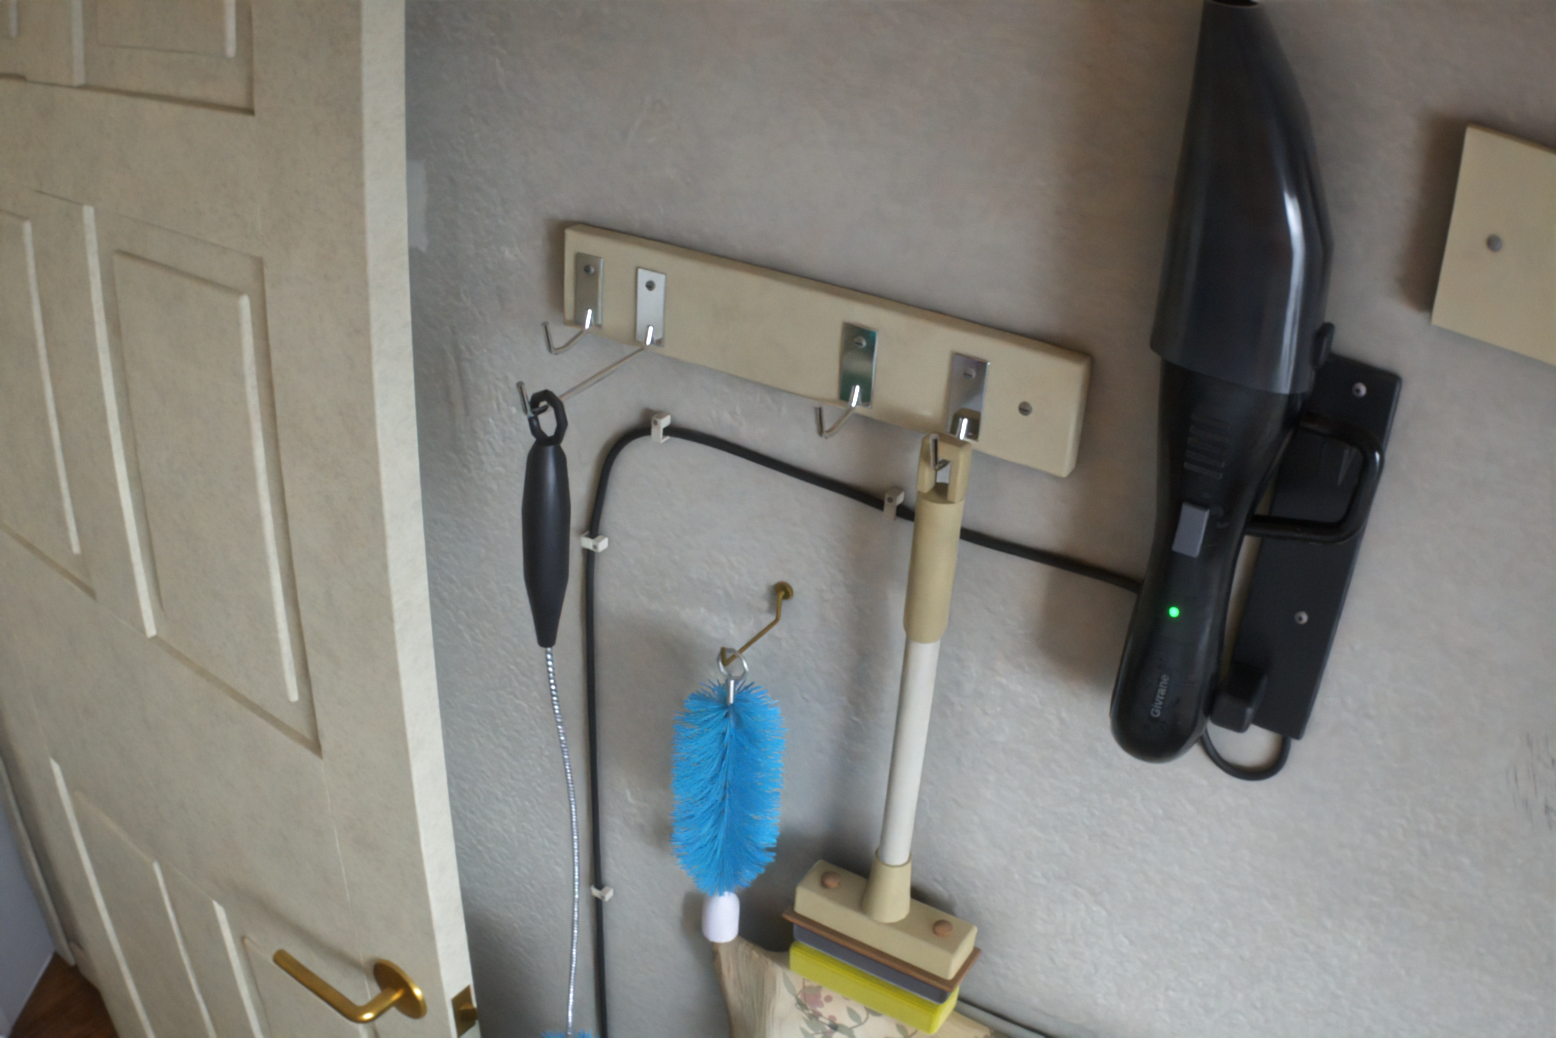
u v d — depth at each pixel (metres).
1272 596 0.741
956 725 0.908
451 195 0.965
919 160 0.763
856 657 0.931
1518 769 0.697
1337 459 0.627
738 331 0.855
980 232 0.761
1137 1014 0.922
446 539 1.115
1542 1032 0.742
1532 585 0.657
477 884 1.303
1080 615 0.824
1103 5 0.668
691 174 0.849
